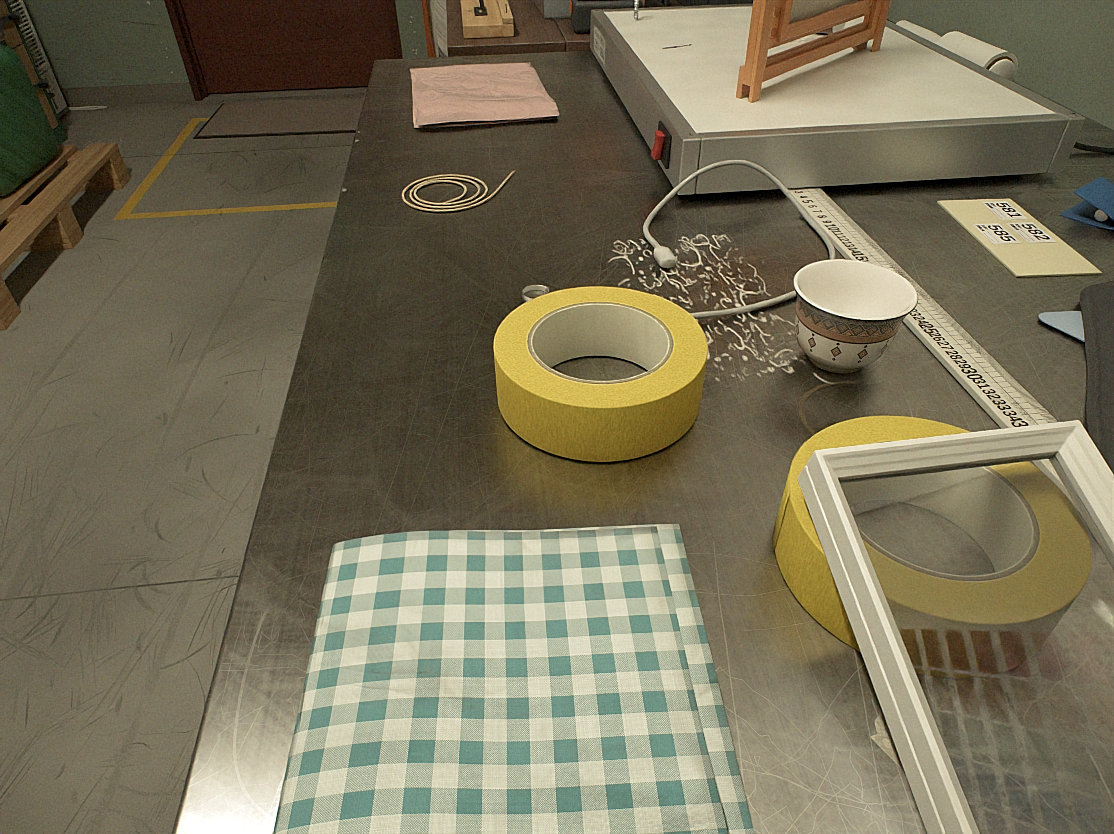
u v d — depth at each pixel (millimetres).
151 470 1491
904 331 488
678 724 278
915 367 458
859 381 447
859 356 430
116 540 1350
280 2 3209
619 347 462
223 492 1441
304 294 2018
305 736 276
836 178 651
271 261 2165
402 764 262
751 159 630
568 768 265
